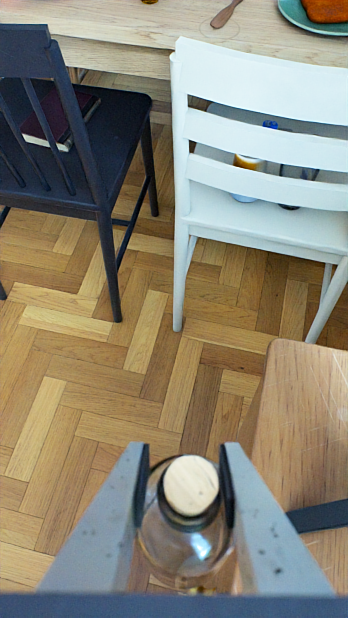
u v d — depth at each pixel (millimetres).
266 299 1426
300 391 437
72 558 96
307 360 453
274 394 436
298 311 1403
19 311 1413
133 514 126
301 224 986
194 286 1452
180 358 1329
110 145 1114
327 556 368
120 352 1340
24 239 1553
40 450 1202
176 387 1285
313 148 714
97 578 90
